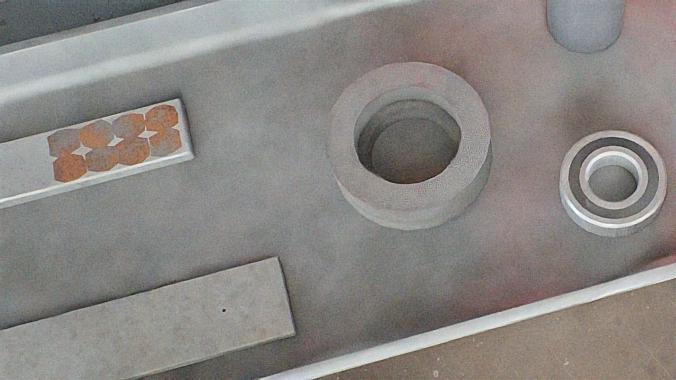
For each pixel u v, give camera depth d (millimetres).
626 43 601
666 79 593
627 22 605
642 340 723
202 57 600
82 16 614
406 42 602
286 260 560
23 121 588
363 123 570
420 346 518
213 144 582
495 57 598
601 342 723
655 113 586
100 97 592
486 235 563
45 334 542
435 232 564
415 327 547
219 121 587
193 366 541
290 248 562
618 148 563
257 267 553
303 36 604
